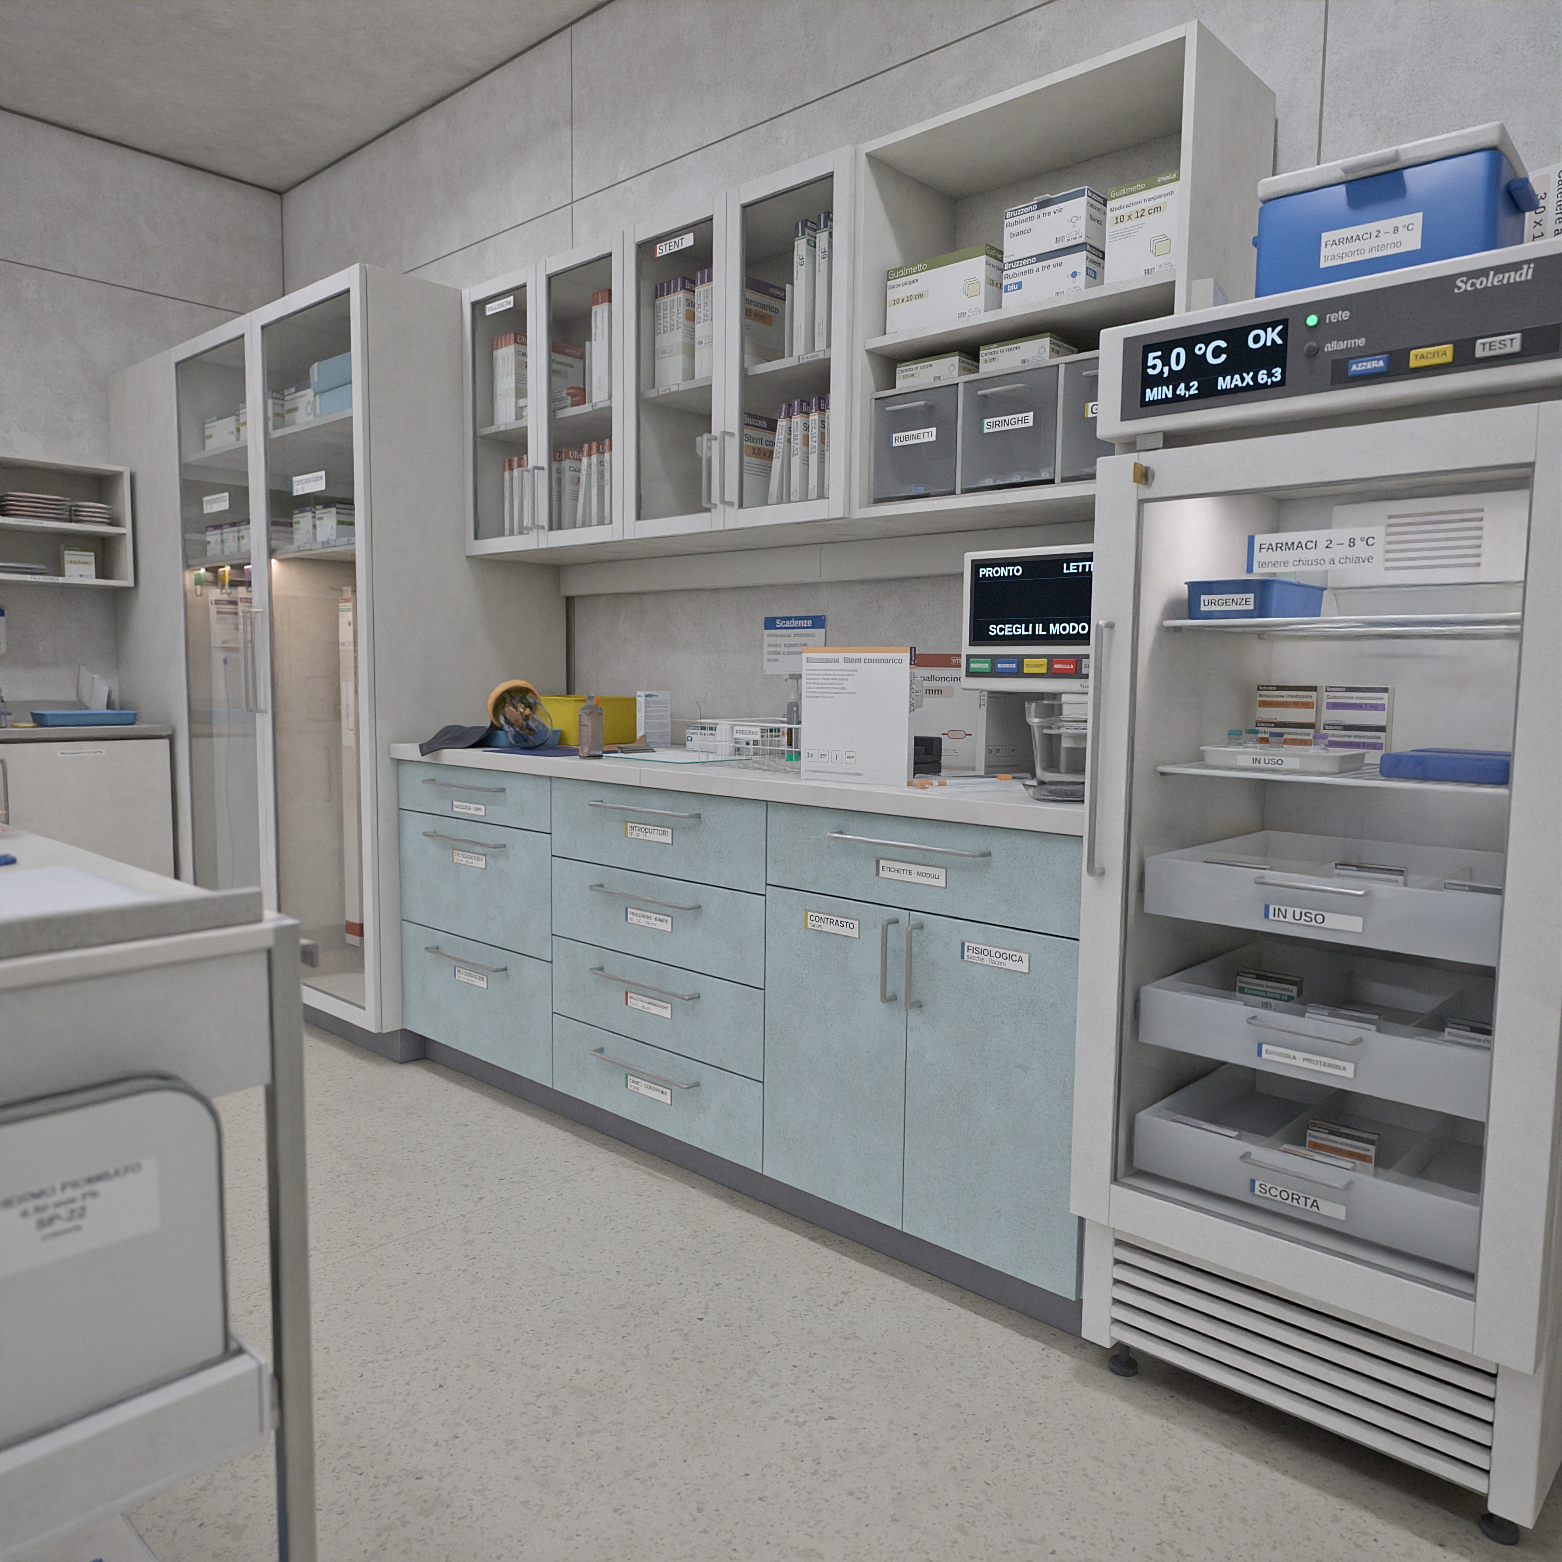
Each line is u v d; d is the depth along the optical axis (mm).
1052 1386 1863
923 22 2673
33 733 3795
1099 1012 1775
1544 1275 1417
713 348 2649
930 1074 2087
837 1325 2030
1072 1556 1504
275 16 3493
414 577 3265
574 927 2766
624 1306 2083
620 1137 2812
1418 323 1423
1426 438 1431
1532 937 1387
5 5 3452
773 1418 1775
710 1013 2467
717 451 2661
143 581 4242
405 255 4191
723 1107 2457
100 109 4092
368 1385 1844
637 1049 2636
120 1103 810
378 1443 1707
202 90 3948
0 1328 766
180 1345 851
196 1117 847
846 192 2370
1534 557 1363
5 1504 755
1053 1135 1926
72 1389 801
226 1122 2899
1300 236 1633
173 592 4063
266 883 3694
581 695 3600
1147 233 2032
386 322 3152
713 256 2632
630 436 2858
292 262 4762
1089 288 2066
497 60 3730
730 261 2598
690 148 3198
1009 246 2212
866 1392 1842
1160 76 2045
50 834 3862
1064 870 1884
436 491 3294
